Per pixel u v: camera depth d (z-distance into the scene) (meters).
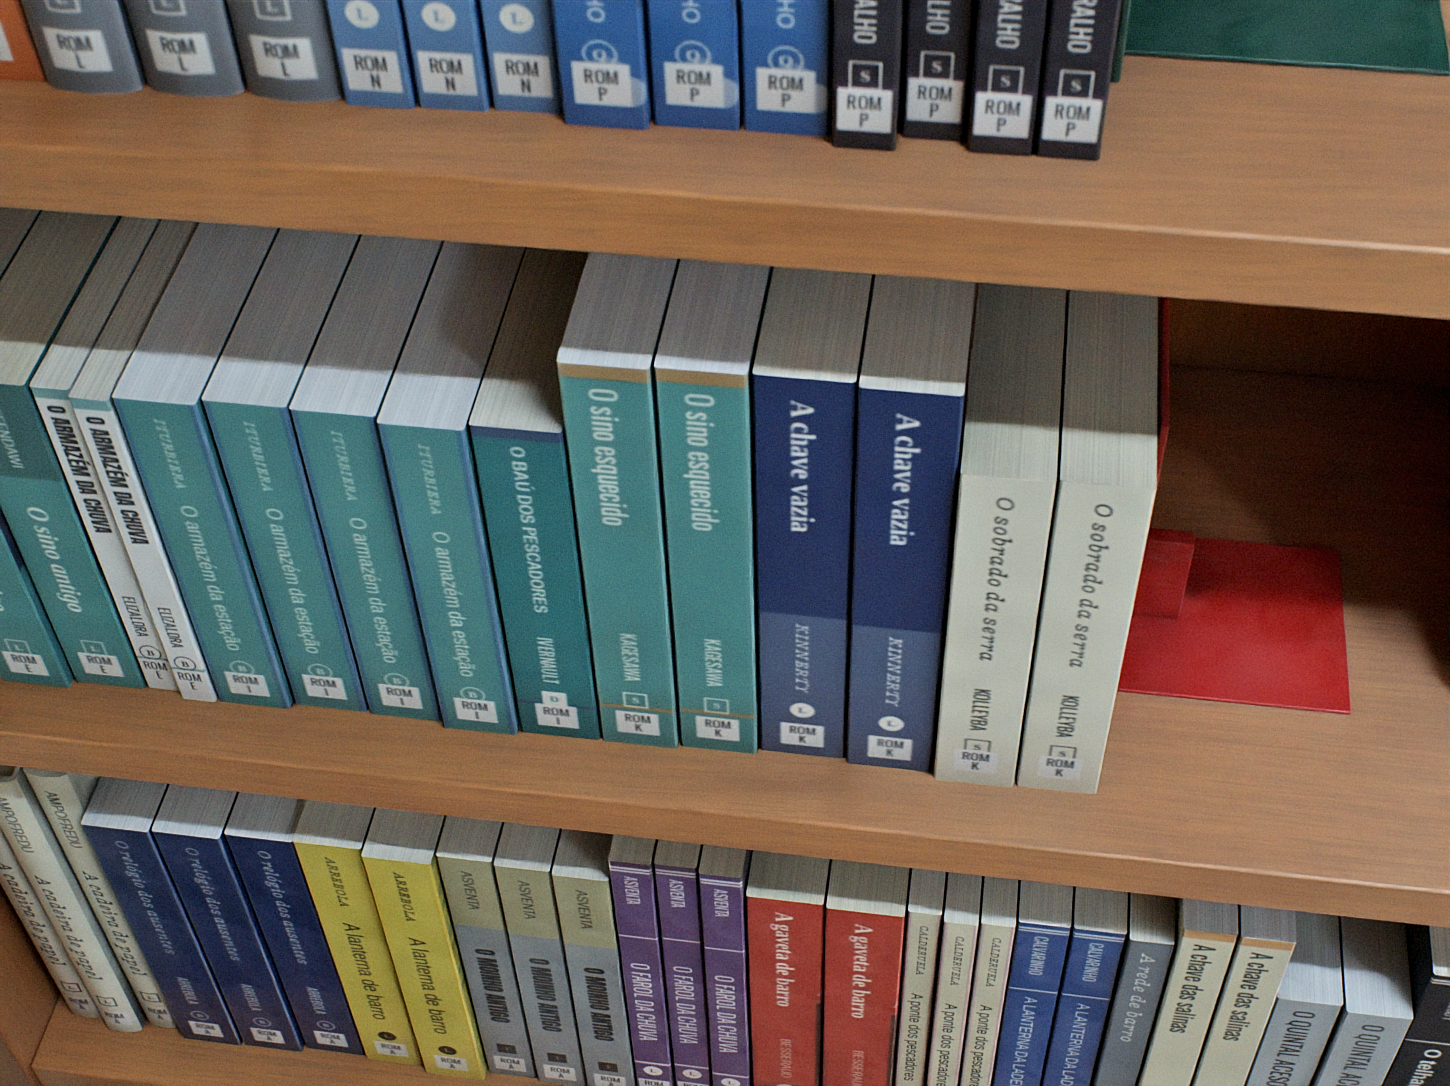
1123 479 0.664
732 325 0.668
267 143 0.582
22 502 0.758
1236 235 0.543
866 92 0.558
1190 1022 0.912
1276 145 0.569
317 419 0.698
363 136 0.583
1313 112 0.579
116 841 0.935
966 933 0.883
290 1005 1.048
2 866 0.980
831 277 0.686
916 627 0.735
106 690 0.840
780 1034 0.980
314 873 0.933
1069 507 0.673
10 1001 1.045
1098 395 0.691
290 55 0.583
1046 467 0.668
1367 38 0.600
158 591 0.783
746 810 0.791
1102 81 0.546
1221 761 0.801
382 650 0.794
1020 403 0.689
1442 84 0.586
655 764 0.808
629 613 0.752
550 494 0.708
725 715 0.793
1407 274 0.544
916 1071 0.993
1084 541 0.684
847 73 0.554
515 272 0.743
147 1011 1.078
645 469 0.691
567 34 0.560
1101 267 0.558
